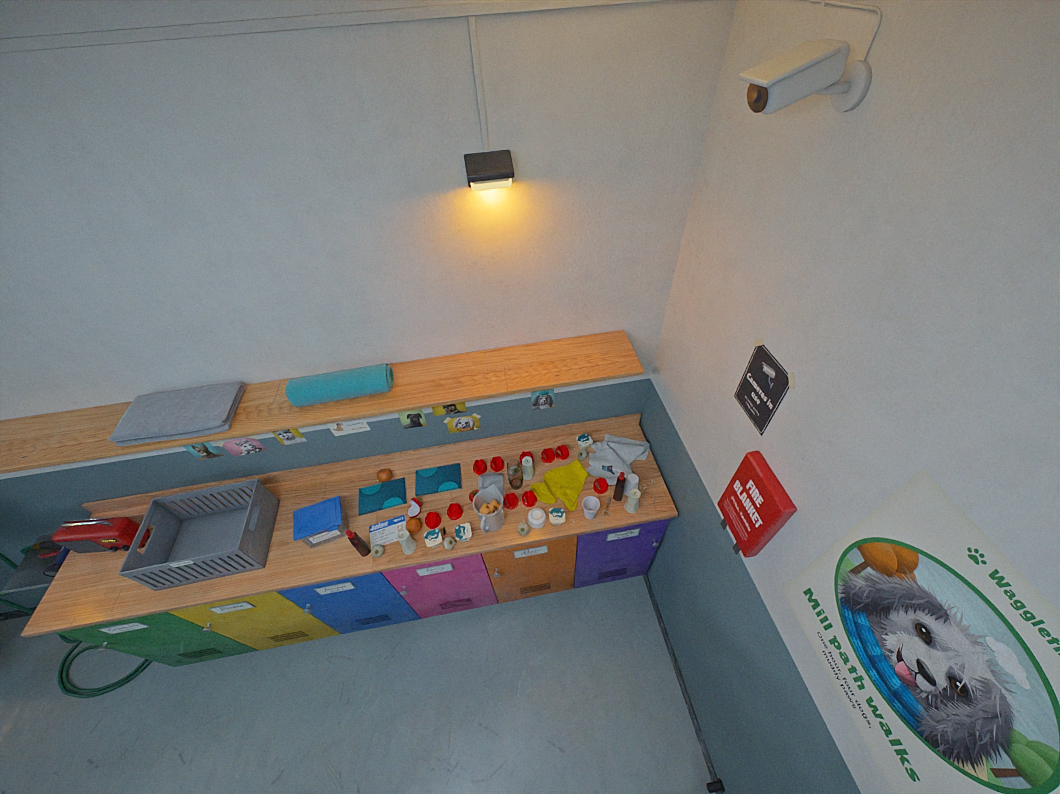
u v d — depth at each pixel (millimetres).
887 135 657
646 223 1300
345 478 1907
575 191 1191
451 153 1068
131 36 816
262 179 1039
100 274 1137
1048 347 506
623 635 2228
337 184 1075
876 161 681
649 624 2258
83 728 2057
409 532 1686
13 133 898
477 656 2192
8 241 1043
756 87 665
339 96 946
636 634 2229
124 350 1313
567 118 1055
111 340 1281
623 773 1864
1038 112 483
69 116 894
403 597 1958
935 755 740
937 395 643
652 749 1914
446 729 1994
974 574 628
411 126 1011
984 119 533
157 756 1973
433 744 1959
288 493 1867
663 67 1011
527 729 1981
